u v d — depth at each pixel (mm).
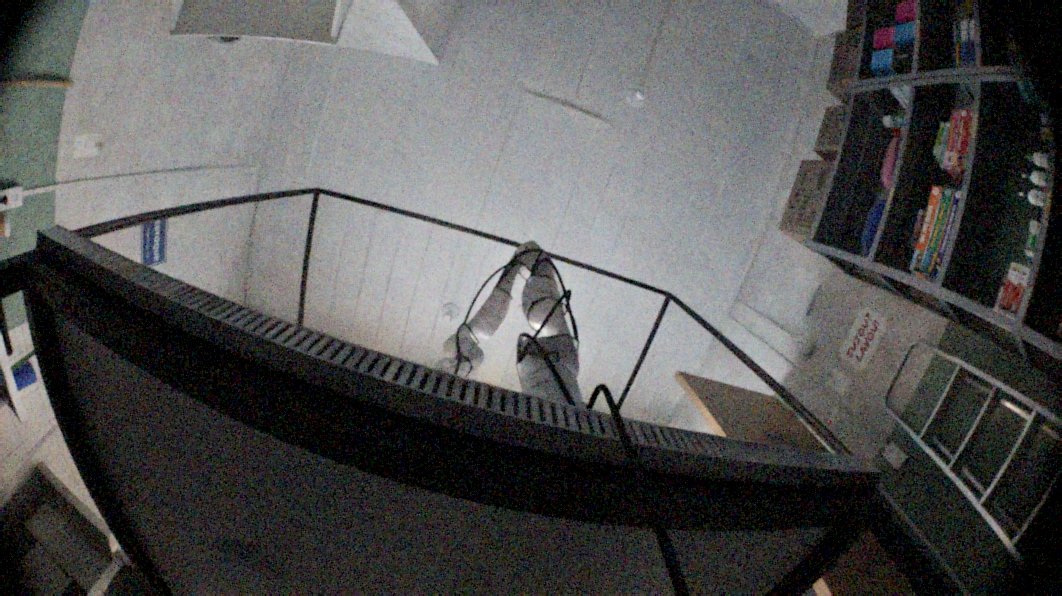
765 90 2053
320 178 2288
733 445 370
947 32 667
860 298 1421
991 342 630
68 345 320
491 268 2508
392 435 302
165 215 581
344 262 2487
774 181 2276
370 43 1838
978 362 685
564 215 2393
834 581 599
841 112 1326
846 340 1459
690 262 2489
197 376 274
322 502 381
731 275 2518
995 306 542
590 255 2479
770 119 2124
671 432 369
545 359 448
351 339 2684
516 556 408
